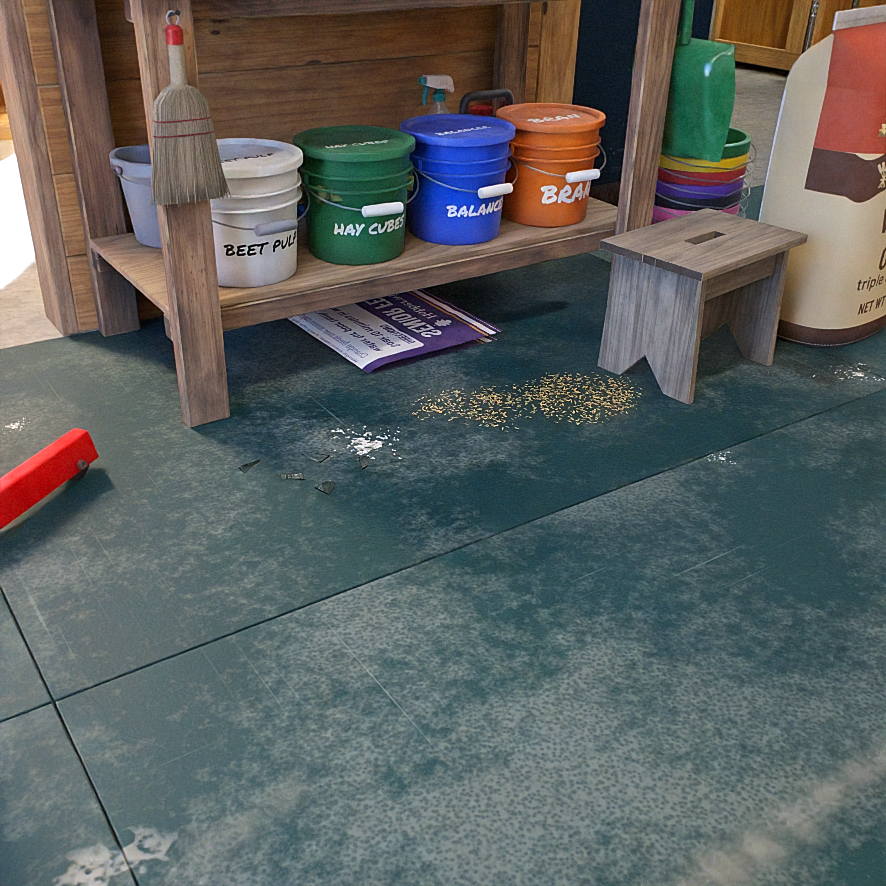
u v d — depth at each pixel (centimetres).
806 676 141.1
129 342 235.5
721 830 118.1
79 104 213.3
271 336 240.3
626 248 208.7
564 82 288.2
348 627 148.1
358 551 164.7
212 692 136.0
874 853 116.0
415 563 162.3
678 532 171.4
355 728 130.7
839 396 218.0
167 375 220.6
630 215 243.2
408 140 211.3
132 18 166.4
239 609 151.2
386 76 256.2
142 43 165.3
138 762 125.2
